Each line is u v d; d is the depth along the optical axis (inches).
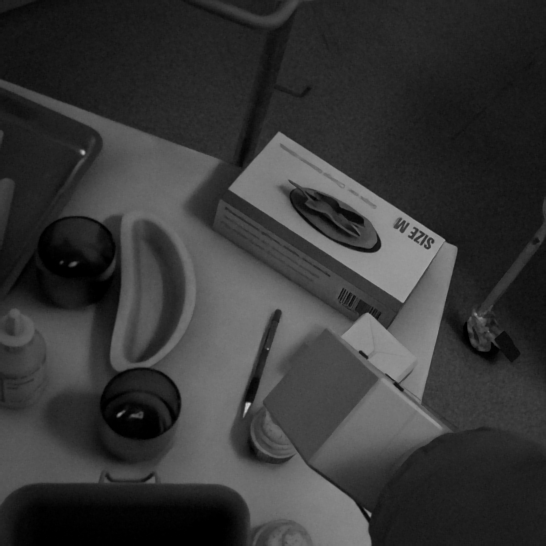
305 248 47.14
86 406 43.13
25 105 48.04
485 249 93.23
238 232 48.31
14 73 86.56
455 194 95.22
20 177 47.24
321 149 92.86
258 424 43.49
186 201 49.45
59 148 48.61
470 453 16.99
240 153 68.70
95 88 88.38
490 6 109.07
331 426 18.87
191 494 37.43
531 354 89.27
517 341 89.47
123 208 48.20
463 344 87.58
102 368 44.14
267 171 48.54
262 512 43.30
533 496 14.39
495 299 81.73
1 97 48.01
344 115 95.61
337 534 43.86
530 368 88.54
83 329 44.72
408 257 48.70
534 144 101.42
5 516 35.04
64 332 44.38
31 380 40.40
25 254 44.38
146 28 93.24
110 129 50.06
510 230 95.21
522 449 17.00
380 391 18.85
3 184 46.61
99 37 91.12
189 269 46.09
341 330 48.71
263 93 63.43
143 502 37.08
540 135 102.27
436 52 103.29
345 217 48.27
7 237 45.62
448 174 96.11
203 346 46.10
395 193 93.08
